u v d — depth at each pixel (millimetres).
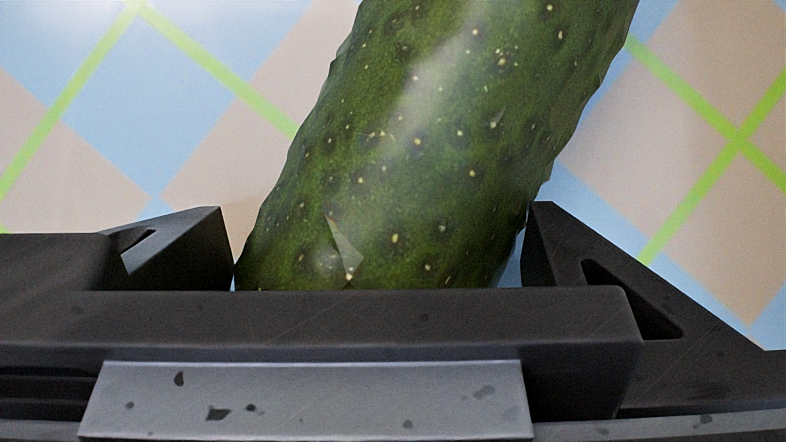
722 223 143
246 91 144
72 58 145
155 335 57
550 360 57
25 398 63
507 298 60
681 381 80
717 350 84
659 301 92
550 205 112
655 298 92
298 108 144
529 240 114
